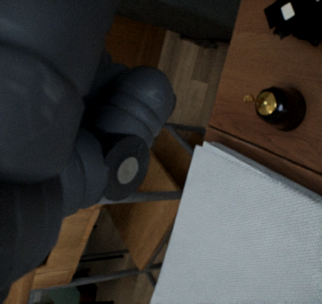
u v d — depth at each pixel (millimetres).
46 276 1004
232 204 537
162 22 1245
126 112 63
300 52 487
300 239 430
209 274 569
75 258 1018
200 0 984
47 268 977
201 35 1368
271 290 461
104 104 65
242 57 586
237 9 1095
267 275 470
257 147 557
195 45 1774
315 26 457
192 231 611
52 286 1066
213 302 556
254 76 564
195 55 1772
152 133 68
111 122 62
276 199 468
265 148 543
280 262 453
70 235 926
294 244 437
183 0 948
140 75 65
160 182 1218
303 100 479
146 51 1952
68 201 54
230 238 536
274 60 529
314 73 468
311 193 452
